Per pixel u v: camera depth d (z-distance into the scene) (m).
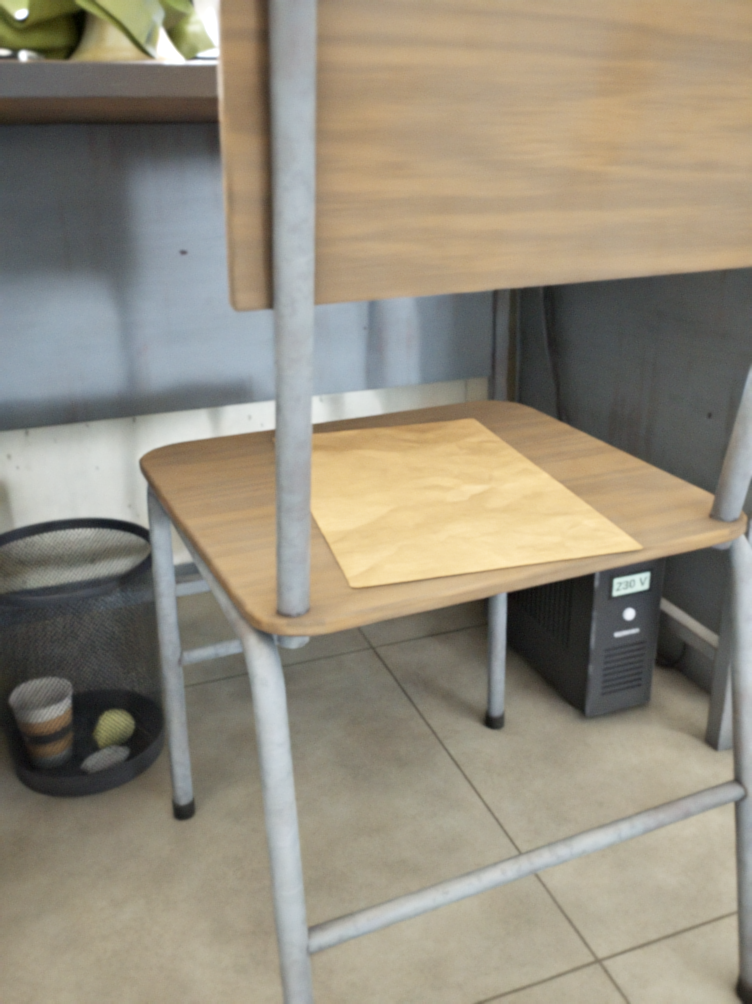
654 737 1.139
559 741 1.135
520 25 0.450
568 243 0.519
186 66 0.616
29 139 1.172
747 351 1.062
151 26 0.619
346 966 0.831
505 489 0.745
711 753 1.107
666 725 1.161
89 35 0.630
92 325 1.277
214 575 0.627
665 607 1.179
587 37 0.466
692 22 0.486
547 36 0.458
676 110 0.507
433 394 1.605
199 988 0.812
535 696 1.228
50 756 1.092
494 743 1.134
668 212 0.537
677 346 1.179
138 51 0.624
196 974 0.826
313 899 0.905
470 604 1.476
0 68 0.580
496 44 0.449
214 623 1.434
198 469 0.810
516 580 0.598
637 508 0.704
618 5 0.465
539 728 1.161
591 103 0.484
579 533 0.659
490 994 0.800
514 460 0.811
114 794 1.059
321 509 0.711
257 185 0.435
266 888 0.920
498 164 0.479
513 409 0.970
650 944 0.847
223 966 0.833
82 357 1.286
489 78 0.456
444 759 1.106
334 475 0.784
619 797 1.036
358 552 0.635
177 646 0.938
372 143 0.447
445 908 0.891
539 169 0.490
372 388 1.457
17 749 1.128
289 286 0.448
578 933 0.860
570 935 0.858
